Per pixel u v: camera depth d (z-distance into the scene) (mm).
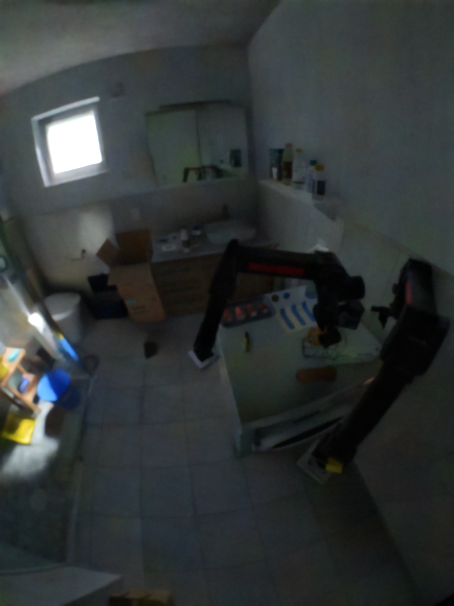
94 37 857
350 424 257
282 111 1130
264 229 1875
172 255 1636
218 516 508
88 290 2074
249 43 1245
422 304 243
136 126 1496
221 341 735
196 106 1425
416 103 356
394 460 408
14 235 1503
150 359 1526
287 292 927
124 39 985
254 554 304
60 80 1165
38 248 1756
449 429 252
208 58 1329
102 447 835
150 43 1121
